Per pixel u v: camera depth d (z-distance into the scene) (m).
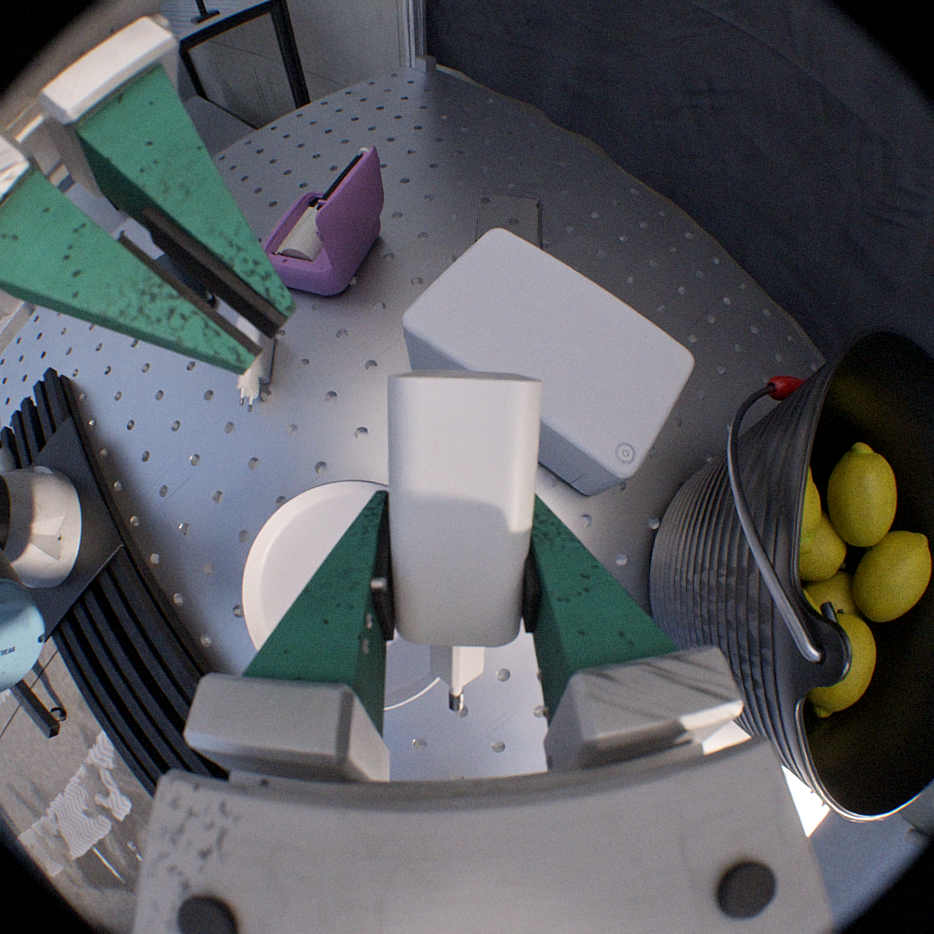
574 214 0.449
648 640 0.056
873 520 0.241
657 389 0.294
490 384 0.065
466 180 0.455
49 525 0.257
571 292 0.310
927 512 0.230
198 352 0.054
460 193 0.449
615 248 0.439
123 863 0.747
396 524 0.074
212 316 0.054
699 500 0.276
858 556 0.312
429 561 0.074
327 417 0.376
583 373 0.294
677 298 0.428
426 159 0.464
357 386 0.384
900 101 0.130
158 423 0.367
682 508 0.309
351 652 0.056
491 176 0.459
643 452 0.283
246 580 0.312
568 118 0.476
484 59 0.471
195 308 0.051
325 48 0.742
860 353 0.196
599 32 0.320
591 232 0.443
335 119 0.487
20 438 0.313
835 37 0.132
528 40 0.399
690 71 0.289
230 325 0.056
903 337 0.171
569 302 0.308
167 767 0.264
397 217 0.446
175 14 0.501
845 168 0.238
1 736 0.793
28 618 0.153
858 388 0.233
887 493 0.235
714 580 0.215
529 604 0.073
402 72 0.531
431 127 0.484
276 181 0.449
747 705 0.175
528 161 0.471
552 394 0.289
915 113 0.125
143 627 0.290
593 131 0.478
